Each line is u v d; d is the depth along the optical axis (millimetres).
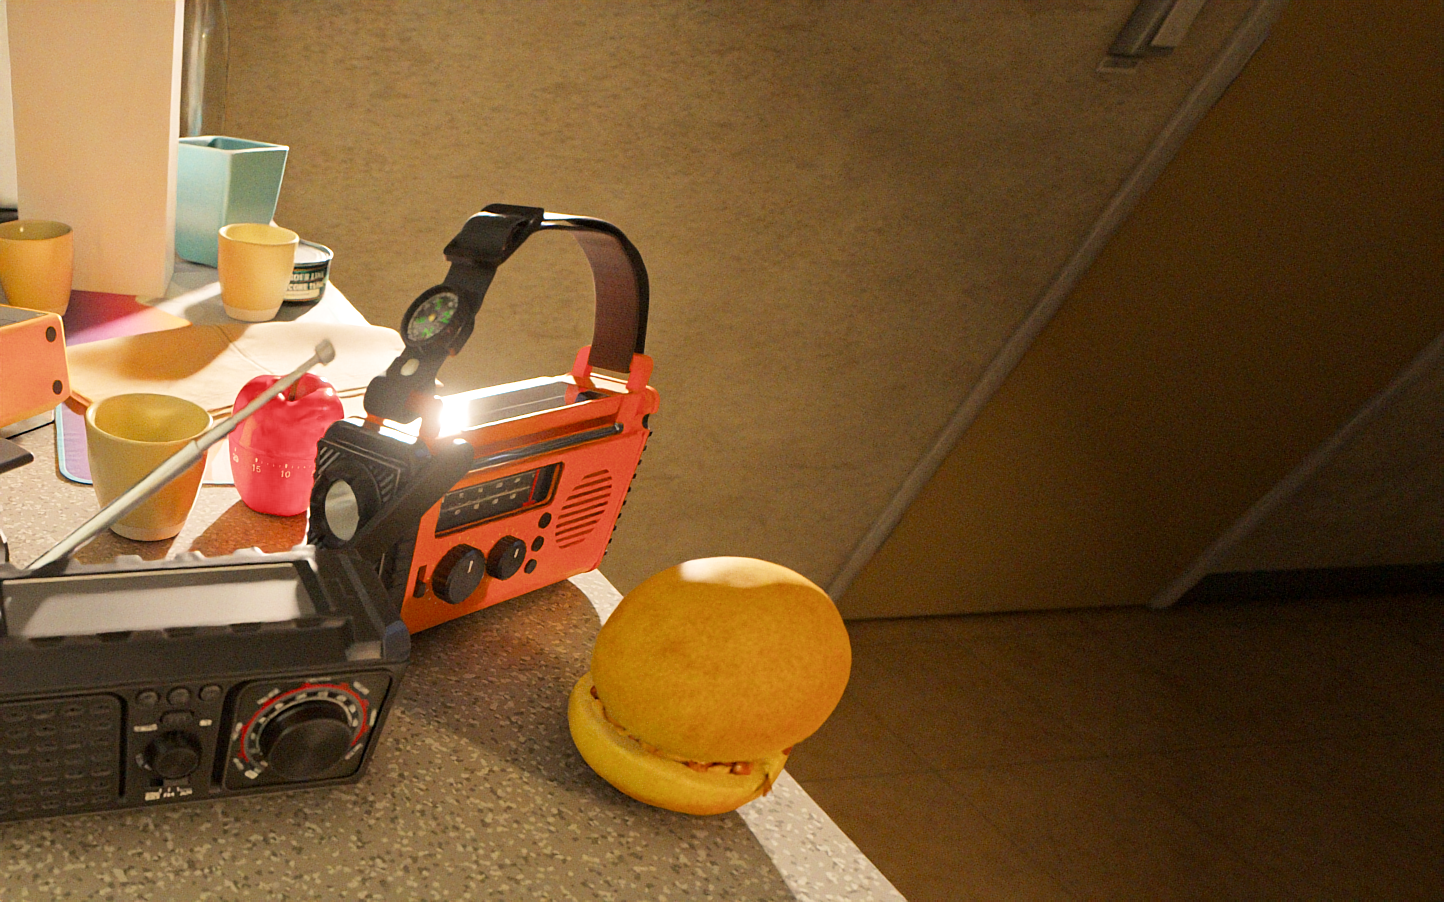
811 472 1792
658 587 292
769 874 306
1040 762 1807
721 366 1584
